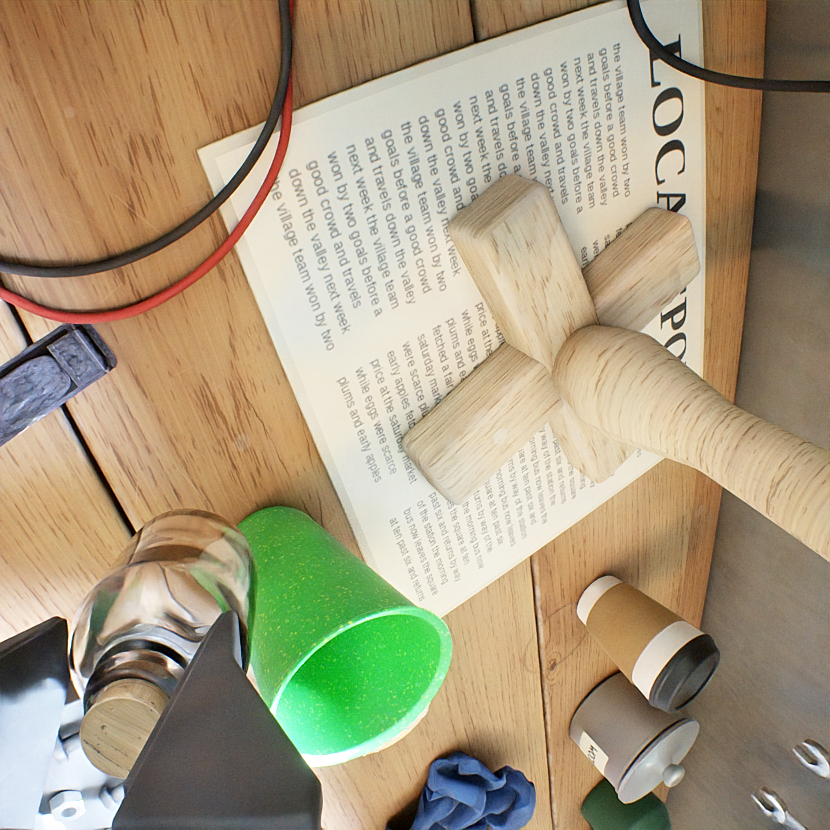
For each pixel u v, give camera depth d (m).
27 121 0.213
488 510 0.426
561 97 0.321
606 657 0.622
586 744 0.621
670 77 0.353
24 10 0.197
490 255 0.302
